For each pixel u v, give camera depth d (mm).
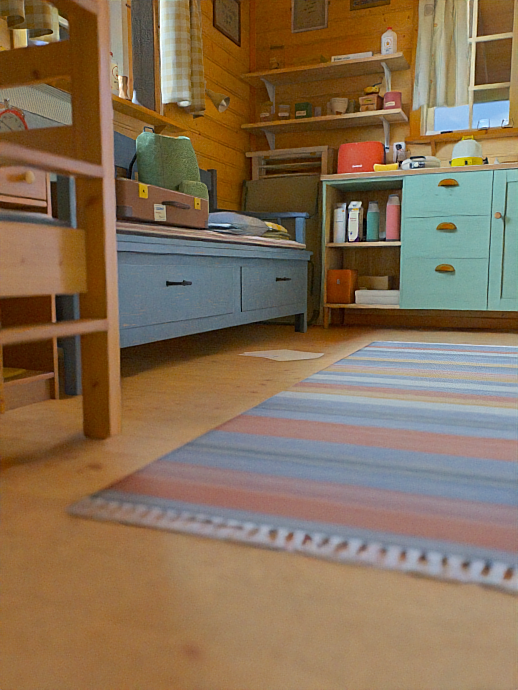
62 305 1690
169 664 546
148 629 598
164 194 2001
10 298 1678
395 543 773
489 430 1317
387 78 3712
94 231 1170
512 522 837
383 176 3399
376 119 3680
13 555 754
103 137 1144
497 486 977
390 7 3709
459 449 1177
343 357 2459
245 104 4031
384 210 3834
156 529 828
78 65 1187
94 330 1134
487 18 4786
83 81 1141
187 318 2177
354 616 620
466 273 3293
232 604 643
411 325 3857
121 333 1829
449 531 808
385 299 3538
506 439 1246
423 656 557
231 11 3764
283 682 522
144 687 516
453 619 616
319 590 671
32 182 1502
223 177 3787
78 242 1163
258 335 3293
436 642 578
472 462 1097
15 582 689
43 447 1213
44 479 1027
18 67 1265
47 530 826
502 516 857
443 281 3343
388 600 651
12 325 1686
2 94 2022
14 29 2129
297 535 796
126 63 2829
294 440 1239
